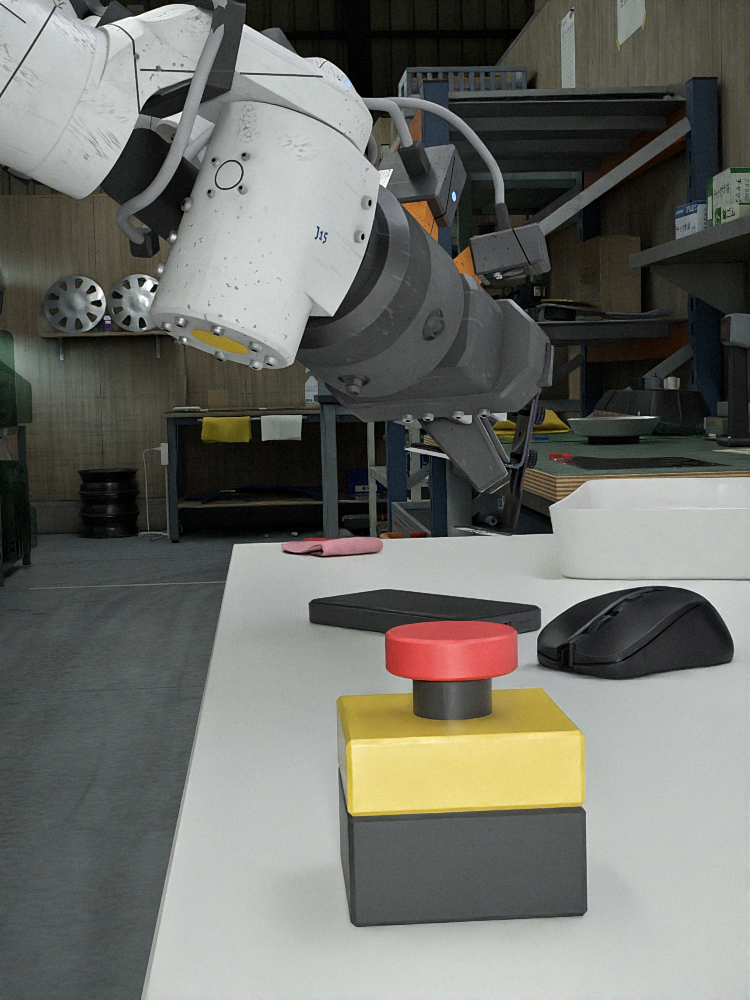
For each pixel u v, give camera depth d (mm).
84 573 8057
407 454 6498
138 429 10296
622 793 605
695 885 494
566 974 423
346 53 10382
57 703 4740
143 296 10171
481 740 461
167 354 10278
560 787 464
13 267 10167
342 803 498
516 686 819
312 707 779
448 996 410
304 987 419
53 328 10212
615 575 1233
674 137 3333
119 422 10284
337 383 791
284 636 1000
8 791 3715
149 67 643
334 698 800
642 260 3140
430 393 845
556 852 465
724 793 601
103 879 3031
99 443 10283
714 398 3348
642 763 650
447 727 473
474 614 966
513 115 3497
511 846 464
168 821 3424
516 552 1447
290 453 10381
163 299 679
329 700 796
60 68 624
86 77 630
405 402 857
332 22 10362
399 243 736
